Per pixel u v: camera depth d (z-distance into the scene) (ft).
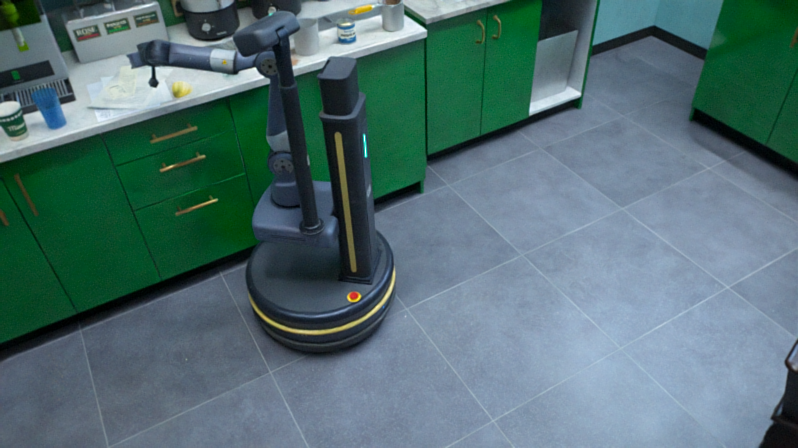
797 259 8.960
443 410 7.368
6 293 7.602
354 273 7.752
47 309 8.011
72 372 7.984
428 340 8.141
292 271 8.006
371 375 7.772
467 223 9.814
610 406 7.321
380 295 7.780
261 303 7.652
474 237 9.569
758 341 7.925
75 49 7.932
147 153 7.493
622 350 7.904
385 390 7.603
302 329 7.638
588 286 8.732
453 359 7.903
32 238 7.373
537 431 7.120
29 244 7.396
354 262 7.620
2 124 6.591
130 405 7.586
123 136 7.227
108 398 7.673
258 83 7.630
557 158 11.000
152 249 8.294
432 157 11.094
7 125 6.600
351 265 7.666
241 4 9.197
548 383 7.586
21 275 7.568
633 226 9.613
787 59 9.625
